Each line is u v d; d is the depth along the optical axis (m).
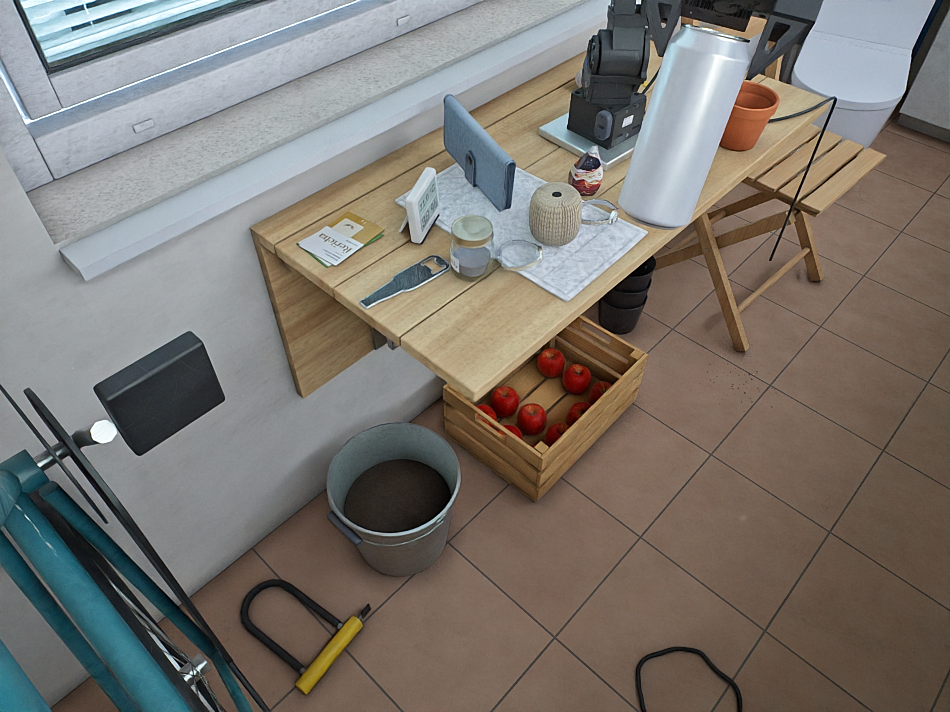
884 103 2.082
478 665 1.358
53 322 0.907
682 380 1.851
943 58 2.472
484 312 0.943
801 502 1.608
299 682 1.305
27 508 0.645
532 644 1.386
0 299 0.842
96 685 1.325
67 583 0.618
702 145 0.567
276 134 1.031
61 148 0.929
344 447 1.409
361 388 1.514
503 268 0.993
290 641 1.385
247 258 1.092
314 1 1.119
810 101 1.341
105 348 0.986
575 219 0.992
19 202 0.801
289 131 1.037
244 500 1.410
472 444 1.644
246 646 1.377
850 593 1.464
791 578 1.485
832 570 1.498
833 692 1.332
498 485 1.629
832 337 1.964
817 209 1.590
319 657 1.337
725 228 2.292
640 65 1.083
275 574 1.477
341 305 1.288
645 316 2.012
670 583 1.474
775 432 1.741
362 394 1.529
